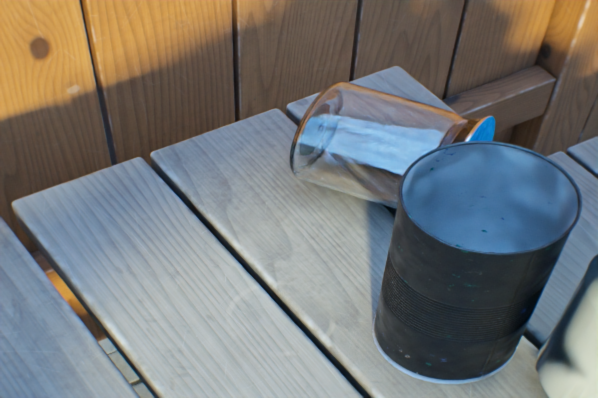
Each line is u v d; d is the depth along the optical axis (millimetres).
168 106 1228
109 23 1077
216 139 951
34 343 808
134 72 1154
